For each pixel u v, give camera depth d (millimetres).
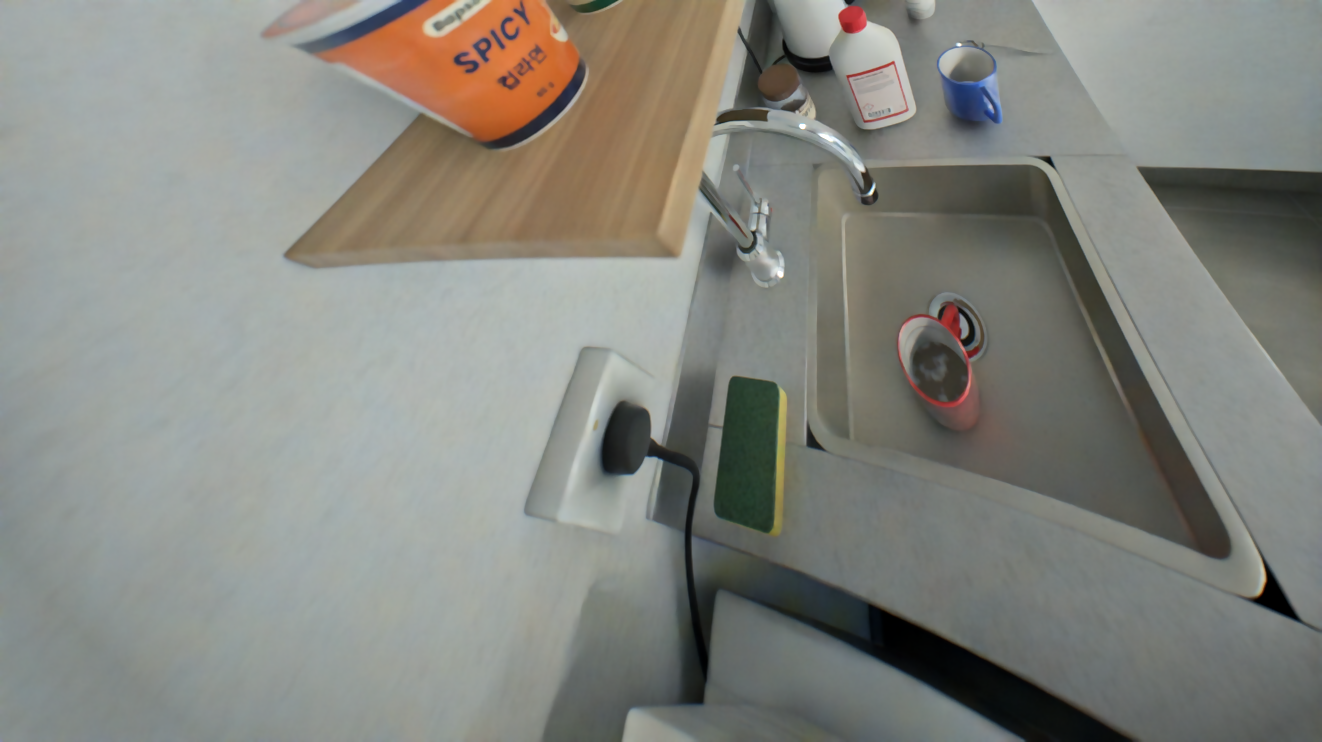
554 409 373
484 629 318
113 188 215
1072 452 530
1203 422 425
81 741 209
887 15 936
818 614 729
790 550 455
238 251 239
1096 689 371
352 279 272
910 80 785
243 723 238
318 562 256
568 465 346
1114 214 540
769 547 461
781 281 619
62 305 205
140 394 216
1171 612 379
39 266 203
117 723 215
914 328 594
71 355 206
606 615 397
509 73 213
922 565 422
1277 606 558
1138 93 1076
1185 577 385
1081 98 652
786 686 427
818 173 718
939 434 569
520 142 233
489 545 323
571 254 186
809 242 643
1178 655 370
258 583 240
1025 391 569
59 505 204
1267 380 432
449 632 302
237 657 236
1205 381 439
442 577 299
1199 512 442
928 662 912
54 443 203
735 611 460
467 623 310
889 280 698
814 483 475
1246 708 357
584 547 384
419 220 222
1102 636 380
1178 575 386
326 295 263
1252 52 956
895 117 717
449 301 314
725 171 700
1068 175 584
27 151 204
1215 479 407
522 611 339
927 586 415
